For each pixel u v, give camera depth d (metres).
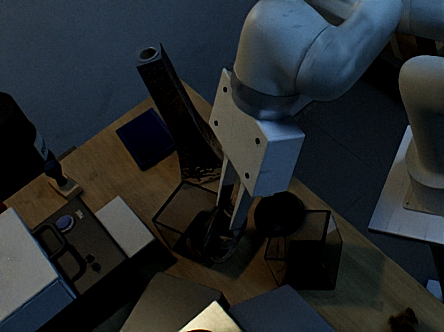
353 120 2.520
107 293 1.132
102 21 2.007
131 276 1.149
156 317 1.097
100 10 1.992
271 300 1.050
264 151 0.823
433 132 1.192
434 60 1.157
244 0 2.278
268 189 0.857
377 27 0.823
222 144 0.905
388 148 2.406
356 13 0.822
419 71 1.150
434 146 1.213
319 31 0.794
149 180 1.335
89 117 2.091
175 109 1.224
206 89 2.313
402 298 1.077
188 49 2.216
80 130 2.088
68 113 2.045
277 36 0.787
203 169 1.293
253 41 0.798
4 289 1.067
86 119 2.087
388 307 1.072
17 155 1.421
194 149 1.275
